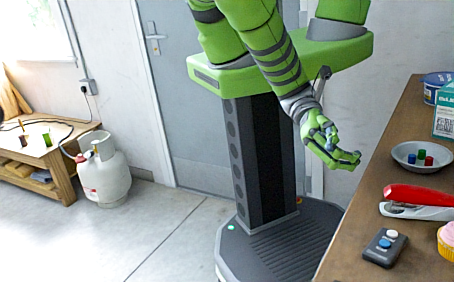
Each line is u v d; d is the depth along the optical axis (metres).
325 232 1.523
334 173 1.764
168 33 1.937
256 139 1.415
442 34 1.281
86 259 1.987
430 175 0.797
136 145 2.510
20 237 2.249
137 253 1.969
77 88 2.587
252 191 1.502
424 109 1.075
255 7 0.604
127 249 2.008
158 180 2.552
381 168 0.847
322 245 1.464
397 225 0.681
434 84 1.049
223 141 2.066
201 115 2.069
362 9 1.091
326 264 0.626
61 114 2.852
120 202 2.392
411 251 0.623
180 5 1.818
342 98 1.578
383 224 0.689
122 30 2.102
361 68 1.479
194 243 1.971
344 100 1.577
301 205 1.701
